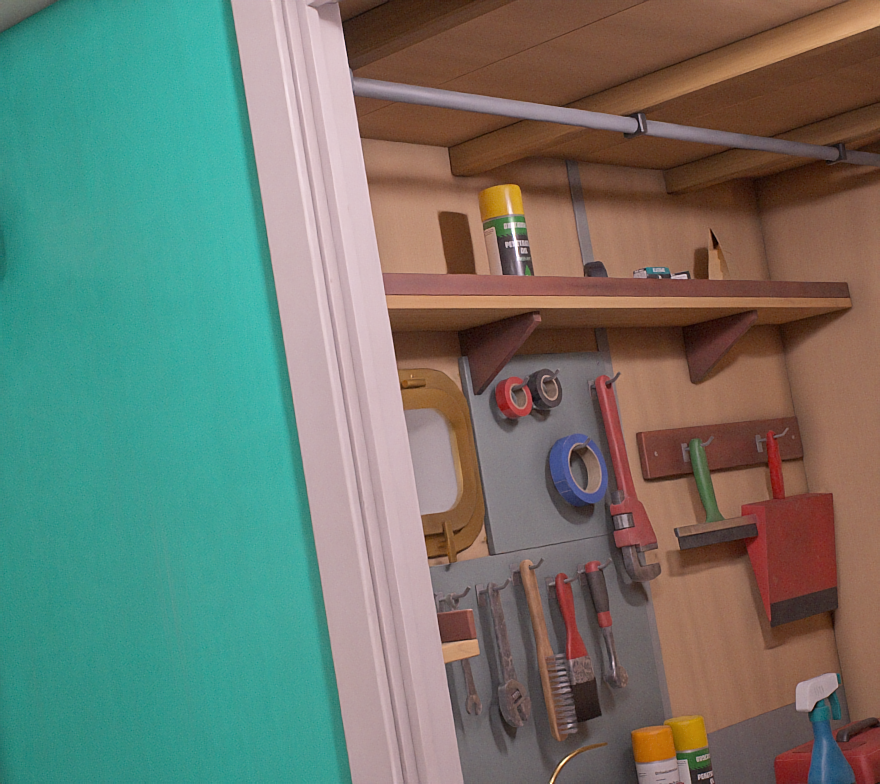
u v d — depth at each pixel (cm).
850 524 317.1
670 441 287.3
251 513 152.6
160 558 161.4
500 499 250.9
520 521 253.5
